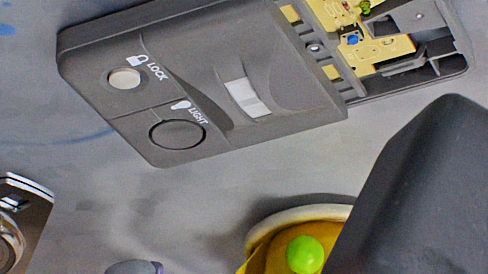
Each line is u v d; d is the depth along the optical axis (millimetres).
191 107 451
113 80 435
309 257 511
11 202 516
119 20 427
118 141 497
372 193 153
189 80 431
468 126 145
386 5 424
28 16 431
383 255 140
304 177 526
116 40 424
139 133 464
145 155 476
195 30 415
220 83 429
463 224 142
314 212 529
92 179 520
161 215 547
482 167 144
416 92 478
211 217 550
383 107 485
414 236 140
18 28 436
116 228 555
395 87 459
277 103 435
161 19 419
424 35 449
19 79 461
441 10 421
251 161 514
